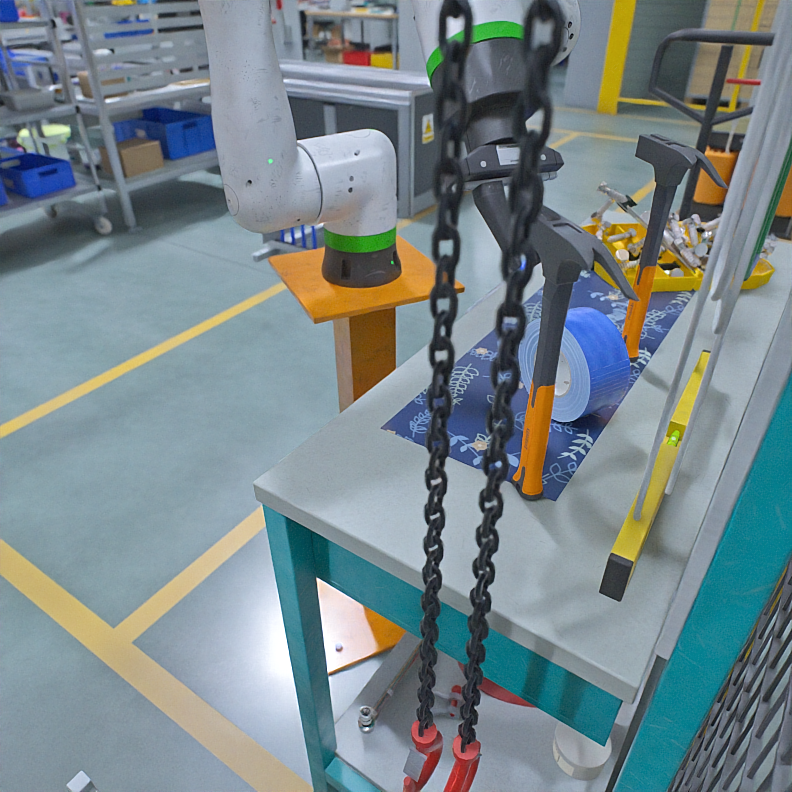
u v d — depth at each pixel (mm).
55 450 2205
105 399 2460
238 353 2743
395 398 885
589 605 600
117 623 1627
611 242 1286
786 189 3299
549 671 658
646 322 1063
